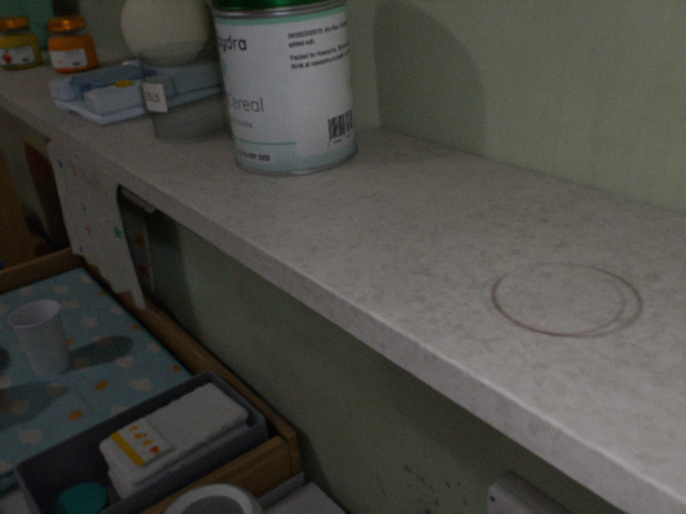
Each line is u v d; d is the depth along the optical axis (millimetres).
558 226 393
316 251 390
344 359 793
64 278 1502
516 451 597
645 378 269
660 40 373
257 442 937
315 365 861
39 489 931
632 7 379
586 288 331
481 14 464
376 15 548
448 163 498
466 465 667
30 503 838
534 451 265
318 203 452
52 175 1682
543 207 417
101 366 1189
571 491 558
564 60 425
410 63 536
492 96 481
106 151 594
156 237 1195
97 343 1257
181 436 922
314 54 468
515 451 598
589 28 404
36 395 1129
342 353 792
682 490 219
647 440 239
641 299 319
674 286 326
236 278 969
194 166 539
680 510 218
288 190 477
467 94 499
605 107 413
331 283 356
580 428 247
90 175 1104
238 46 468
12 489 991
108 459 903
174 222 1095
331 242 399
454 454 677
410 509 791
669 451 234
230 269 975
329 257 382
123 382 1142
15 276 1475
